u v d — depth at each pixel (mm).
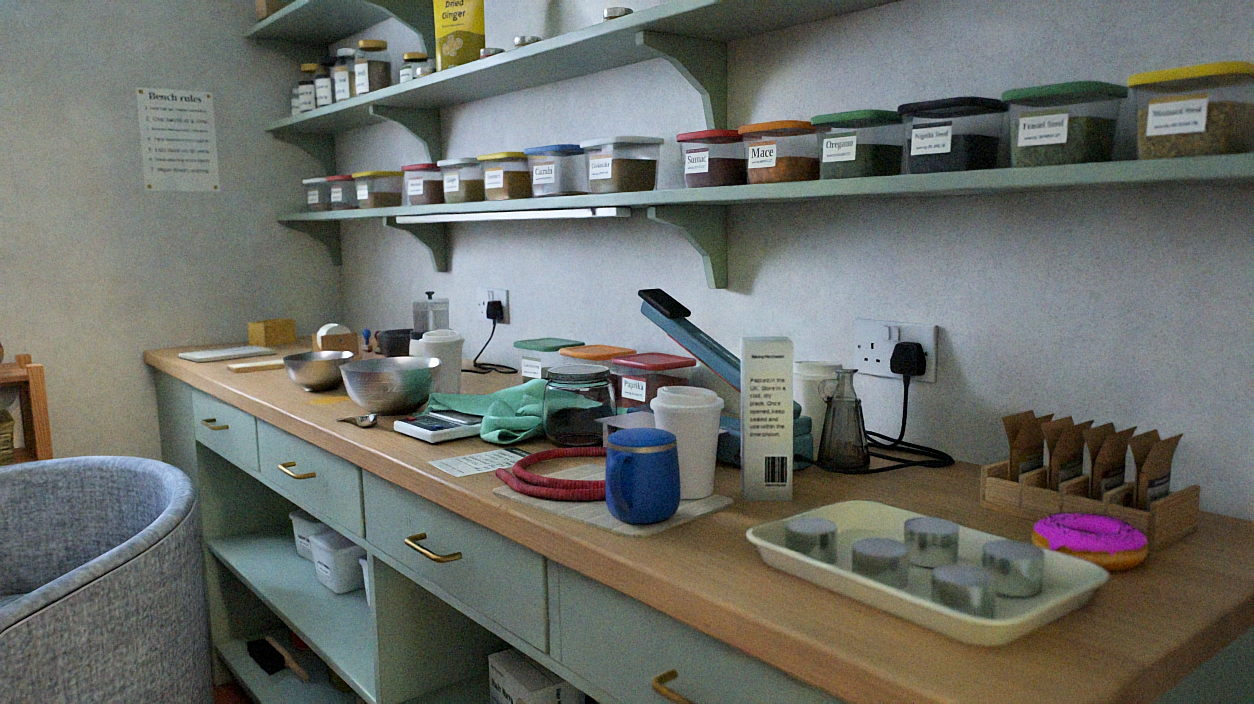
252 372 2296
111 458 2234
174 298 2819
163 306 2802
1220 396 1068
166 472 2116
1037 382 1239
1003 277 1261
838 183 1216
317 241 3060
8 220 2539
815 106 1482
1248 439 1050
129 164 2707
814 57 1474
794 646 784
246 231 2929
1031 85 1204
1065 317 1200
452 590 1333
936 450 1330
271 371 2307
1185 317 1088
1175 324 1097
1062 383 1212
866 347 1441
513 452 1427
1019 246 1239
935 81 1311
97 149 2653
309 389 2014
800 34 1491
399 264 2756
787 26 1497
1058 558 874
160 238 2778
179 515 1881
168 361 2534
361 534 1590
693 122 1707
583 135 1975
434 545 1365
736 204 1642
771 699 839
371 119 2655
